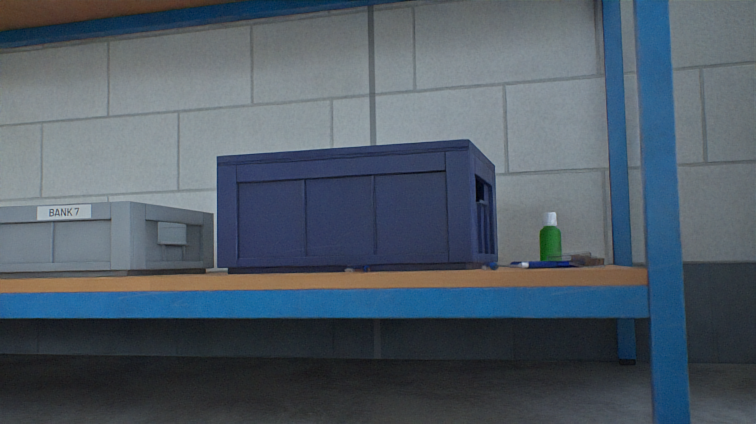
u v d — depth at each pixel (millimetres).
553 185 1550
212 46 1786
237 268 1130
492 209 1267
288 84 1726
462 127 1610
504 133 1585
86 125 1866
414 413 1022
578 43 1556
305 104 1711
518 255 1560
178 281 926
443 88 1627
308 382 1315
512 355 1549
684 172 1484
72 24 1839
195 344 1745
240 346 1714
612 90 1484
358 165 1073
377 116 1663
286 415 1026
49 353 1850
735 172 1459
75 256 1181
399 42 1661
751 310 1435
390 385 1263
